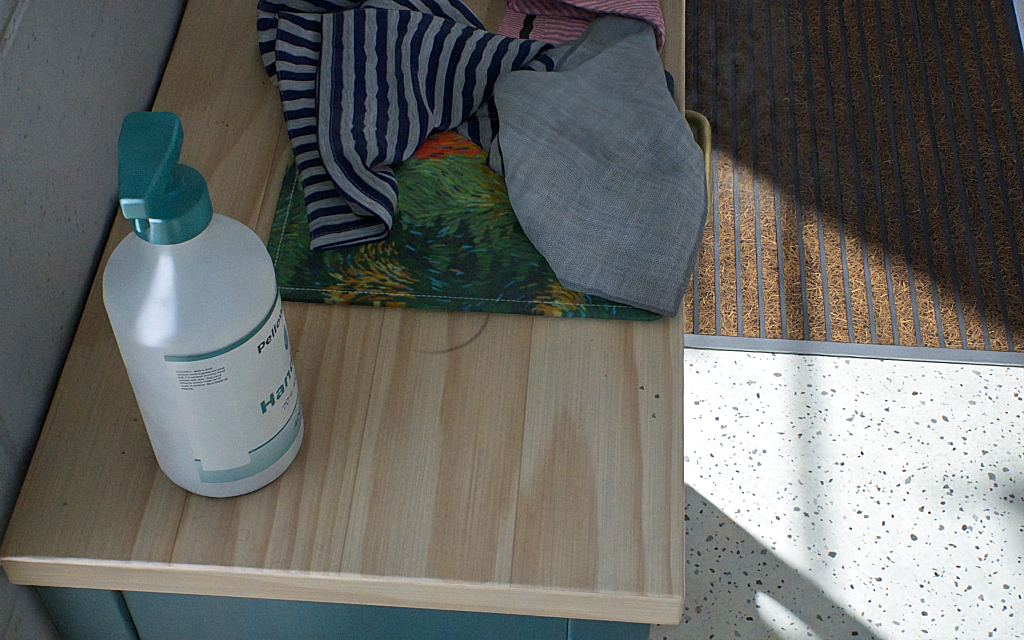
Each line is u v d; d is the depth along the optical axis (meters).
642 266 0.782
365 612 0.726
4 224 0.681
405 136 0.825
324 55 0.870
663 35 0.882
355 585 0.673
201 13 0.926
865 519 1.694
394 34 0.876
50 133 0.731
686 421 1.783
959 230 1.978
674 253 0.789
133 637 0.758
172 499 0.696
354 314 0.768
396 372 0.744
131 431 0.721
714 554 1.665
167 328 0.599
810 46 2.221
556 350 0.752
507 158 0.800
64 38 0.744
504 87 0.813
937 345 1.852
